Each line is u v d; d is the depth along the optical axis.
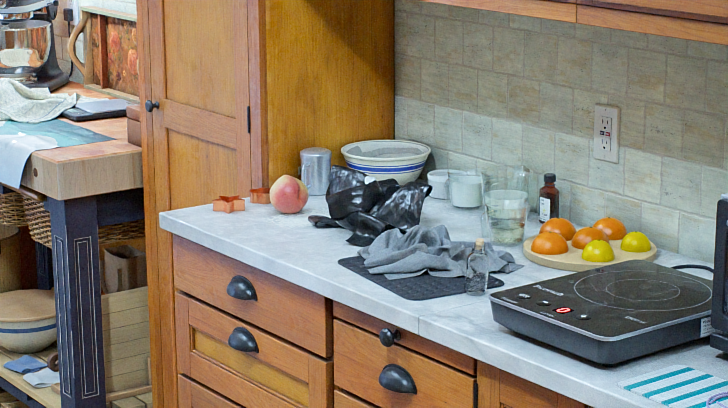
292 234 3.164
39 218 4.162
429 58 3.542
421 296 2.741
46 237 4.214
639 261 2.738
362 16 3.570
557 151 3.244
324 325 2.931
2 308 4.581
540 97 3.261
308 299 2.962
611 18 2.646
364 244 3.079
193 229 3.232
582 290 2.573
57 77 4.879
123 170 3.961
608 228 3.042
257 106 3.461
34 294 4.714
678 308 2.477
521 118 3.319
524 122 3.314
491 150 3.415
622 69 3.058
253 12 3.416
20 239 4.816
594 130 3.139
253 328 3.150
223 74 3.574
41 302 4.636
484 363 2.559
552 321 2.427
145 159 3.927
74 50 4.832
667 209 3.016
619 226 3.049
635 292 2.561
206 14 3.595
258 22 3.407
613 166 3.118
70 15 4.944
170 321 3.949
